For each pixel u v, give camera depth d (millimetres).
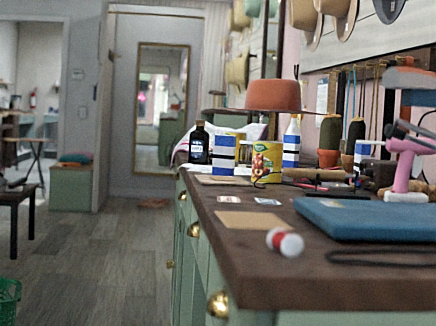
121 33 7397
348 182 1613
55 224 5598
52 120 12057
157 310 3370
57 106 12615
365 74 1976
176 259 2713
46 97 12578
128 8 7376
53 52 12506
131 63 7441
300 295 654
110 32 6674
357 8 2172
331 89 2336
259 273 655
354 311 662
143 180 7584
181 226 2481
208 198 1207
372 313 665
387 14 1865
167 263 2793
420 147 1215
